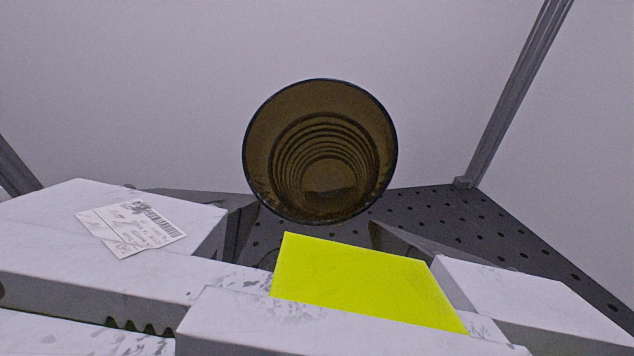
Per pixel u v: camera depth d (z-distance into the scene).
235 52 0.370
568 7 0.392
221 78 0.388
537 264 0.414
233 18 0.346
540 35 0.417
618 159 0.351
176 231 0.051
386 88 0.447
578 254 0.408
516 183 0.508
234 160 0.476
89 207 0.052
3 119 0.367
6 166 0.381
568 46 0.401
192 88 0.389
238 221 0.082
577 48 0.389
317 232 0.466
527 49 0.441
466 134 0.543
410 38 0.404
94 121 0.391
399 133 0.509
